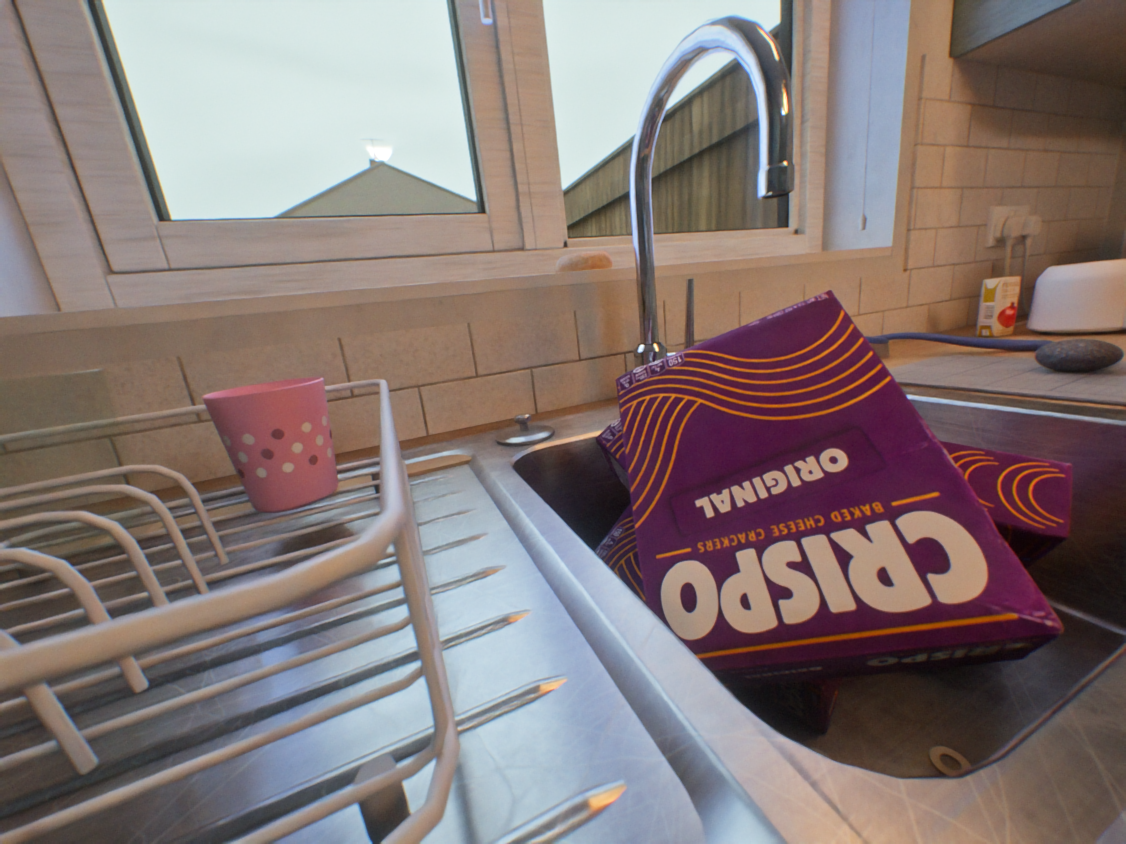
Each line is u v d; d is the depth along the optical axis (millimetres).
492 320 561
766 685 319
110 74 512
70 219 503
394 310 521
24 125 475
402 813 121
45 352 410
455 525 310
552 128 715
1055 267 742
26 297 470
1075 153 1027
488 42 648
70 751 125
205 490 439
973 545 181
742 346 289
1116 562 356
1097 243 1152
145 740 164
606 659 176
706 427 273
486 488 369
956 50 795
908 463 212
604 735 146
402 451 484
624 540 417
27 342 404
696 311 685
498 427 558
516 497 330
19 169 480
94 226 526
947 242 901
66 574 142
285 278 595
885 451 220
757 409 262
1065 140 1000
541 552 255
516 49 653
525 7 647
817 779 121
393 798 118
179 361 444
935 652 179
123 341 430
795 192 942
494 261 700
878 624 180
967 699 315
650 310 520
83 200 516
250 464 286
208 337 456
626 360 652
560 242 737
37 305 483
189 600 74
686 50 380
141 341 435
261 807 133
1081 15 708
